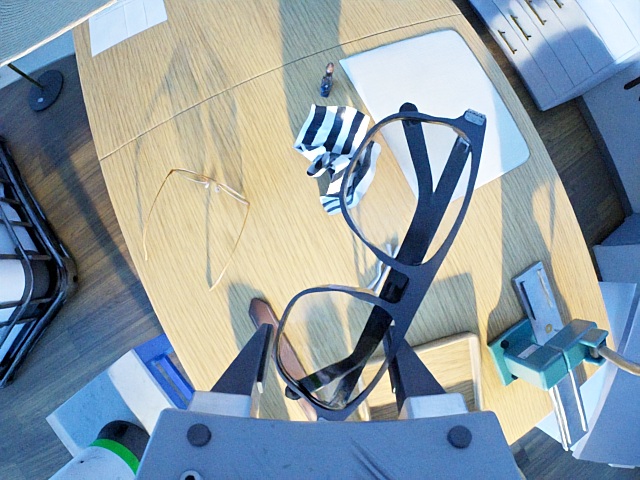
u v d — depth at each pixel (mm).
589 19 915
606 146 1501
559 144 1533
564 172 1523
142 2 460
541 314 471
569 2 949
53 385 1216
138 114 449
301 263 457
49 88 1282
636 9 699
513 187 494
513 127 499
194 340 437
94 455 385
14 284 880
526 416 473
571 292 494
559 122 1544
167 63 458
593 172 1548
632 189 1437
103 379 512
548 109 1543
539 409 476
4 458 1126
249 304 447
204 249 446
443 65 493
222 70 465
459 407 89
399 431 69
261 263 452
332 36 484
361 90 477
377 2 497
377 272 463
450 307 472
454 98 491
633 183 1414
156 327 1297
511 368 438
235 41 470
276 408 440
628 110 1245
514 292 483
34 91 1274
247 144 461
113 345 1270
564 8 990
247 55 470
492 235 485
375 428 70
